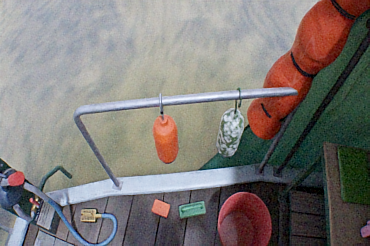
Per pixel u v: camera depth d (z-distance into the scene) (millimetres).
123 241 1220
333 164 790
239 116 867
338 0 534
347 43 619
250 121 1030
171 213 1278
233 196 1082
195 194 1326
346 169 766
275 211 1255
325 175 796
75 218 1267
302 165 1347
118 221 1262
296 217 1069
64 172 1198
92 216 1240
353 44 615
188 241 1206
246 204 1156
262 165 1240
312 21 628
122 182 1310
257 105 981
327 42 600
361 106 833
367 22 516
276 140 1034
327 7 577
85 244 1177
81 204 1306
